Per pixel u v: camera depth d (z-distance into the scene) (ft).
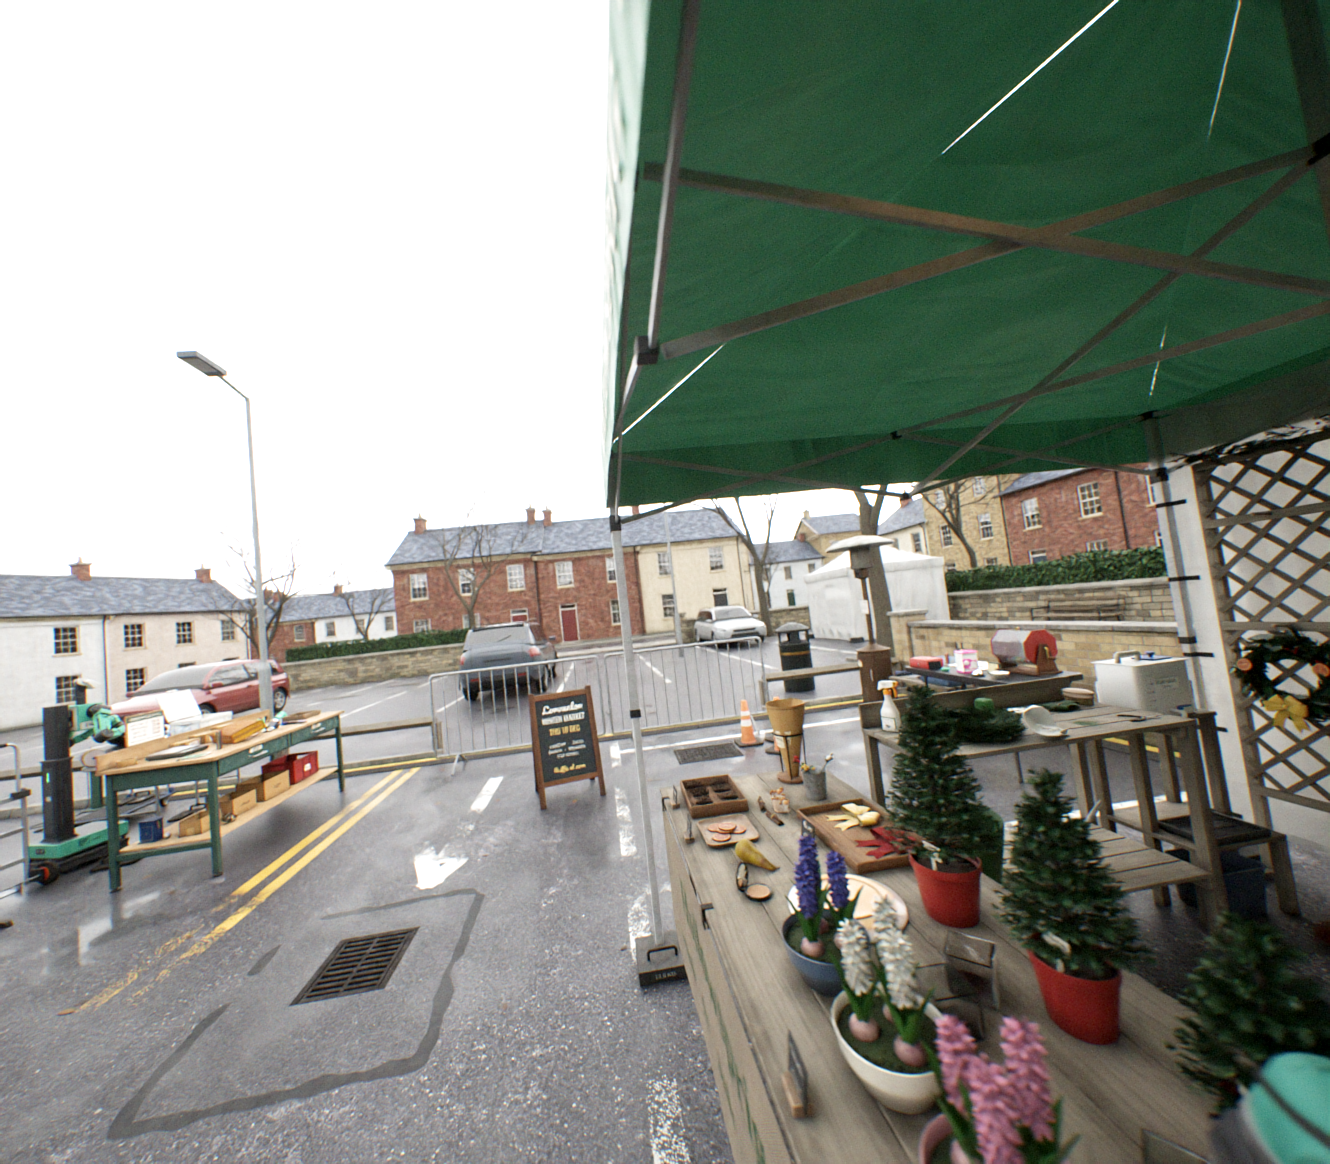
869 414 7.546
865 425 7.831
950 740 3.838
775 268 4.690
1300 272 5.673
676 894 6.028
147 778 11.285
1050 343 6.733
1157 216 5.444
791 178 3.473
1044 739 6.066
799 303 2.817
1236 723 7.911
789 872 4.561
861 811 5.456
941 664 14.564
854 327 6.090
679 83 1.547
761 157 3.150
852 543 19.441
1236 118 4.662
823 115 3.044
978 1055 2.619
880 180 4.180
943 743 3.848
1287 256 5.563
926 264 2.920
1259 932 1.950
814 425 7.669
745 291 4.831
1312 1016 1.845
